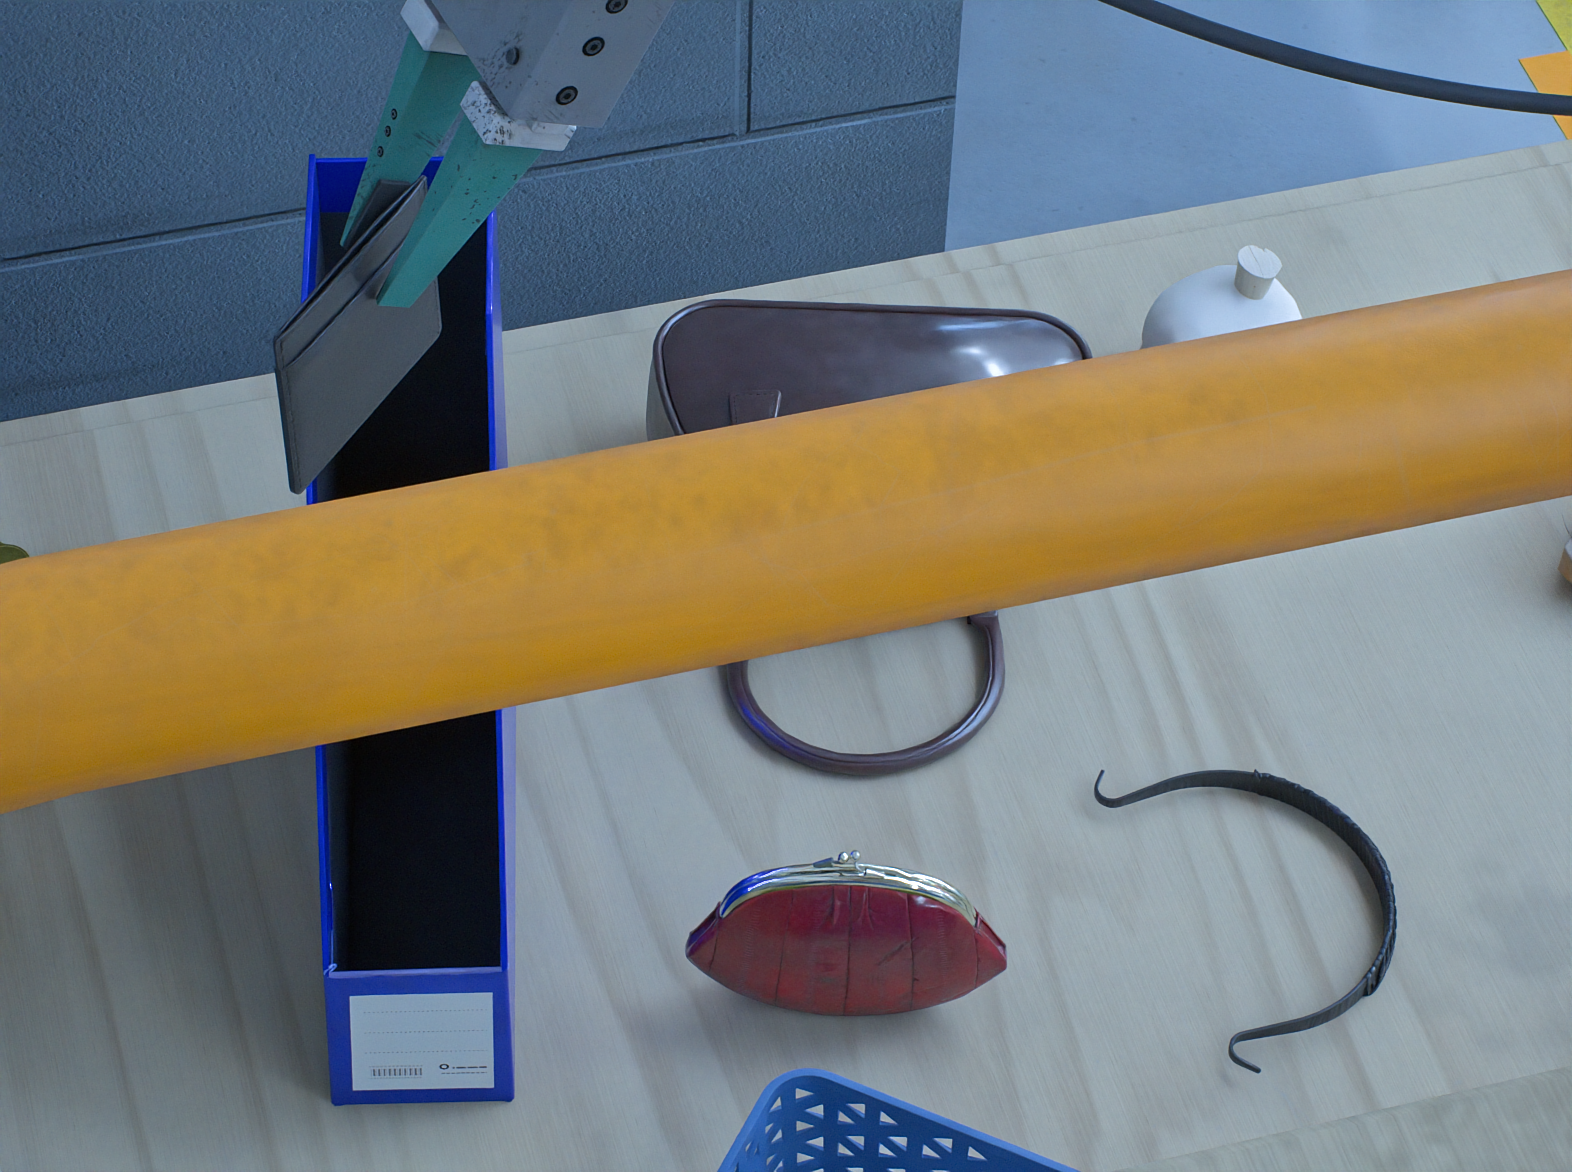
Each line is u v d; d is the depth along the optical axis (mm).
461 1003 1616
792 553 646
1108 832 1776
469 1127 1663
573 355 1972
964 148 2837
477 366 1699
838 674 1835
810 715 1818
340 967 1669
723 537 644
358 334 1380
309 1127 1662
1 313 2118
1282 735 1816
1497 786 1799
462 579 636
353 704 637
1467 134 2859
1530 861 1770
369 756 1793
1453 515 685
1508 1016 1713
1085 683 1835
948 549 653
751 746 1805
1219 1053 1697
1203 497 661
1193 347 675
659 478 647
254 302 2163
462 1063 1649
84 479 1908
